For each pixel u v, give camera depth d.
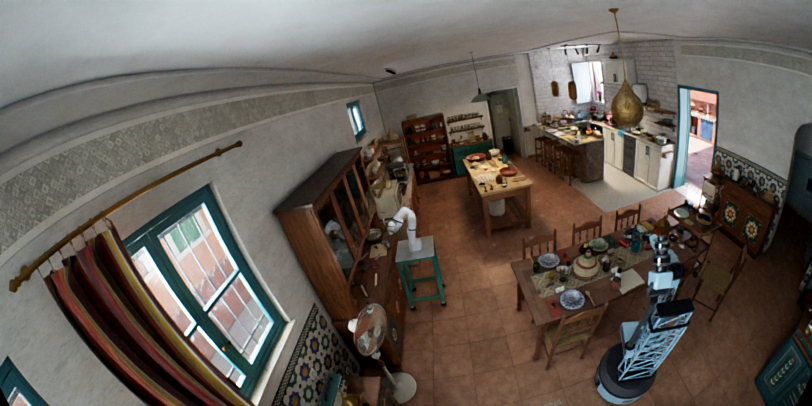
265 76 1.511
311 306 1.882
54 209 0.292
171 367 0.487
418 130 6.749
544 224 4.026
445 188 6.501
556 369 1.788
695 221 1.683
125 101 0.602
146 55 0.464
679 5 0.740
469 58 5.529
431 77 6.376
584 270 1.881
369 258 2.955
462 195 5.897
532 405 1.546
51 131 0.281
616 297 1.580
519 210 4.304
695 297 1.508
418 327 2.837
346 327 2.124
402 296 3.112
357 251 2.393
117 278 0.476
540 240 2.488
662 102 3.304
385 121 6.876
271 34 0.861
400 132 6.961
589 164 4.649
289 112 2.179
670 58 2.694
